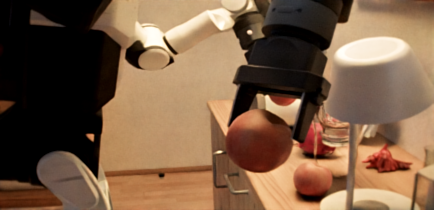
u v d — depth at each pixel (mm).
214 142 1910
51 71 875
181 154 3439
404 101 820
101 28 854
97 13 747
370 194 1027
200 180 3315
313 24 607
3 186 2951
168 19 3196
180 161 3452
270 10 638
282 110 1514
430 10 1167
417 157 1282
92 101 916
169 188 3195
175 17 3198
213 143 1944
